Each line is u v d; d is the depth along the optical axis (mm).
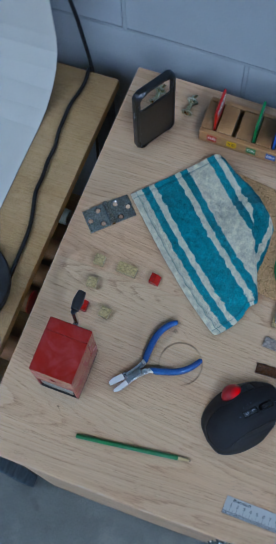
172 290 1188
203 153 1268
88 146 1345
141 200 1236
